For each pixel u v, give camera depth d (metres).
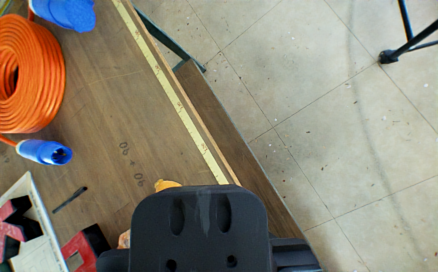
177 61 1.283
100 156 0.445
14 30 0.459
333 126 0.982
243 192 0.064
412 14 0.869
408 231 0.887
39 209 0.516
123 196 0.424
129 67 0.412
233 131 0.943
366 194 0.939
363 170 0.941
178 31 1.277
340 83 0.968
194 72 1.008
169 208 0.062
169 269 0.061
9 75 0.536
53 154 0.452
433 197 0.855
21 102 0.456
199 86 1.000
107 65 0.433
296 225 0.852
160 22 1.324
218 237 0.061
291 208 1.057
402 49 0.744
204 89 0.991
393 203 0.904
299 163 1.039
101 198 0.447
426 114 0.859
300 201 1.041
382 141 0.914
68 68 0.477
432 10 0.844
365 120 0.935
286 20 1.049
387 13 0.900
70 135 0.479
